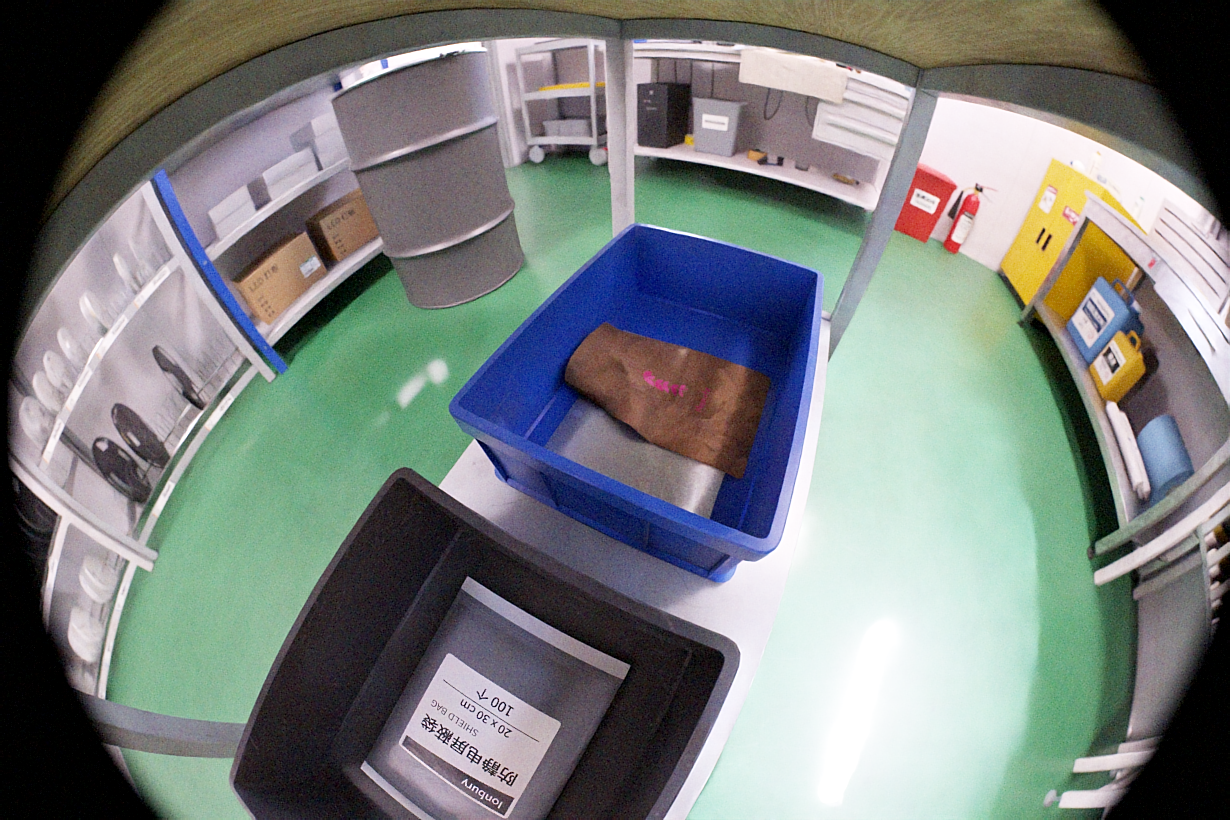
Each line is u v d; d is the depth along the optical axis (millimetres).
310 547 559
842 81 840
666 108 1378
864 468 676
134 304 293
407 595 346
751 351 610
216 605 418
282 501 617
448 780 214
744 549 263
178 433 686
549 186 1686
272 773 119
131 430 385
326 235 953
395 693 287
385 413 778
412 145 612
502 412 434
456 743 243
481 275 1000
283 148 740
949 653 417
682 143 1680
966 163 1113
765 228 1345
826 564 562
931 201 1262
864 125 954
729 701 310
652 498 288
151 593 340
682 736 193
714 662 232
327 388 837
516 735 257
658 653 338
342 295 1149
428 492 289
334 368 886
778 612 519
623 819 171
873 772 314
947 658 413
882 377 834
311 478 661
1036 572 461
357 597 269
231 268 768
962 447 693
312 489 643
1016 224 1134
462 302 1024
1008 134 815
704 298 649
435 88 538
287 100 583
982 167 1063
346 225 1012
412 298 1024
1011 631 401
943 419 747
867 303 1040
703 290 636
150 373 516
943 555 540
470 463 497
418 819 186
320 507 618
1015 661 356
